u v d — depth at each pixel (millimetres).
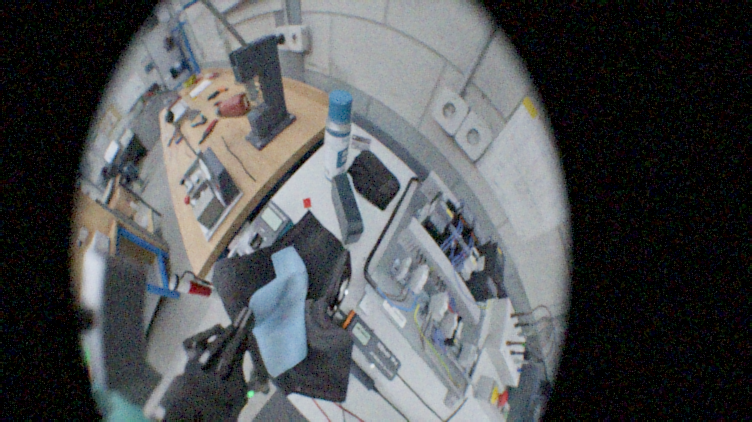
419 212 357
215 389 96
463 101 169
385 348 276
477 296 239
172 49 623
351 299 329
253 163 434
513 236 211
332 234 349
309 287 326
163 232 1399
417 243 285
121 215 609
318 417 263
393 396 270
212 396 78
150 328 1065
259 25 357
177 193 425
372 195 373
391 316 294
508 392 194
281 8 258
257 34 402
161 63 667
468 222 219
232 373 116
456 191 345
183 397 61
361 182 384
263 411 964
